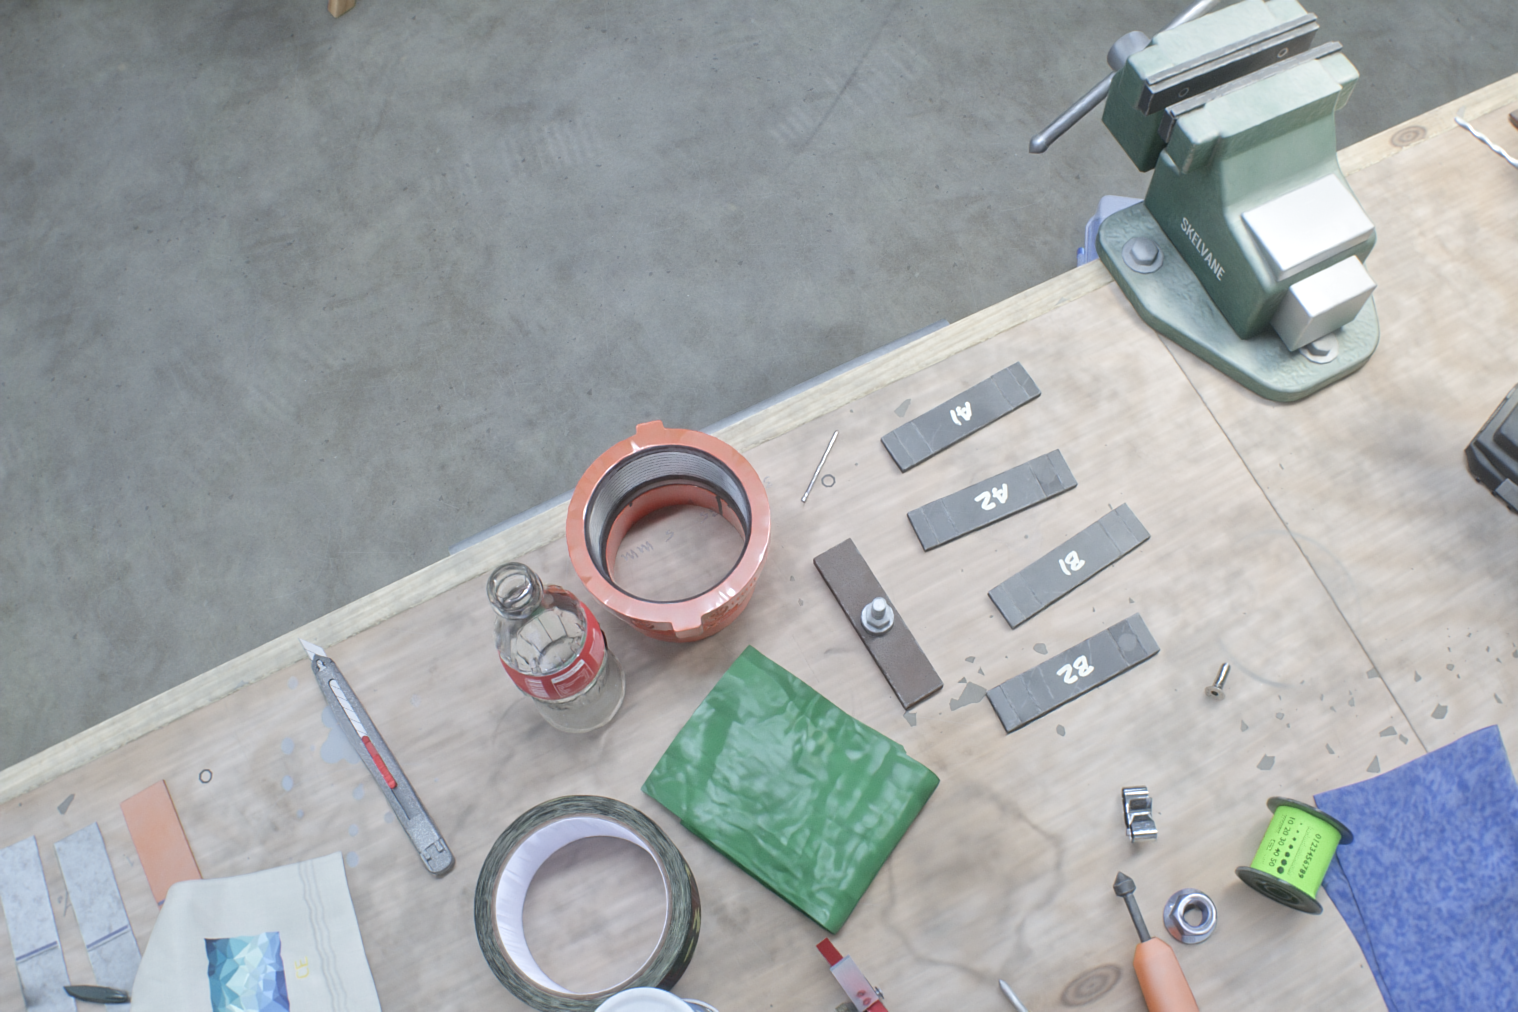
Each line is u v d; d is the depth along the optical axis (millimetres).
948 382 791
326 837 699
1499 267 811
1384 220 827
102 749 721
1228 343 777
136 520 1767
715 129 1981
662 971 613
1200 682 715
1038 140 856
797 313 1850
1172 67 712
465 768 711
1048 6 2058
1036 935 667
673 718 719
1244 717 706
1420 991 641
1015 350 798
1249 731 703
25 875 692
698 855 689
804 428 783
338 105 2035
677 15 2075
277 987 663
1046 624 731
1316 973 651
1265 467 762
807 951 668
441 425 1804
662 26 2067
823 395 791
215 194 1978
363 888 688
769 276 1875
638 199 1936
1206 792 691
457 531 1742
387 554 1733
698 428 1787
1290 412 776
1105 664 716
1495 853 666
